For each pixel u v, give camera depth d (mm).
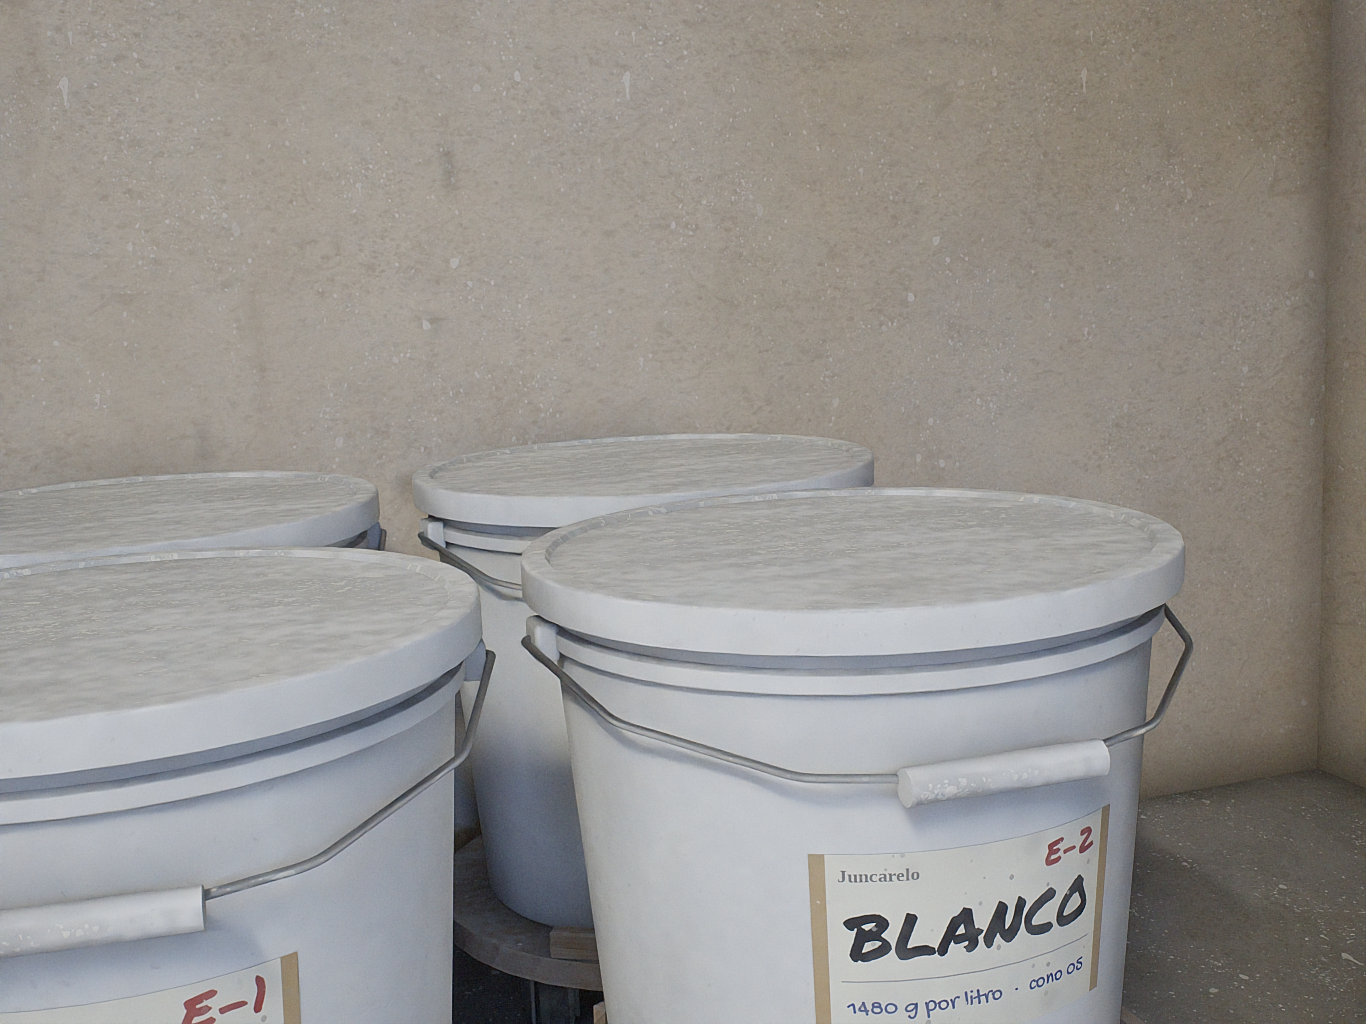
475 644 667
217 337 1177
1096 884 709
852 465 1034
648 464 1108
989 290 1377
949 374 1376
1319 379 1502
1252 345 1473
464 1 1201
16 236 1124
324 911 599
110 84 1130
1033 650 655
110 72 1129
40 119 1119
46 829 540
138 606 708
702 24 1263
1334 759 1541
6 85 1109
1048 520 818
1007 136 1362
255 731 552
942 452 1384
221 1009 577
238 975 578
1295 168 1461
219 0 1146
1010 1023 692
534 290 1249
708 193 1284
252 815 570
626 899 730
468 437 1248
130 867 551
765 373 1321
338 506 959
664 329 1287
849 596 662
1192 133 1421
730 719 661
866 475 1050
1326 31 1452
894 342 1355
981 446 1396
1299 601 1530
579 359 1268
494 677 1032
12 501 1069
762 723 655
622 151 1256
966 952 676
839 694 640
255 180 1170
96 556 847
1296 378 1494
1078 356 1415
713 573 723
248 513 967
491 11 1208
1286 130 1452
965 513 850
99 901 534
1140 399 1442
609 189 1257
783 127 1296
